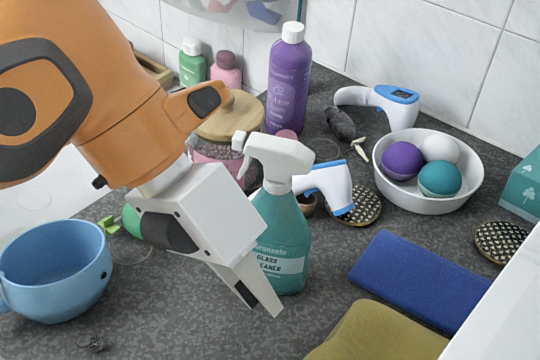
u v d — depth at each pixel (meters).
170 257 0.842
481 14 0.959
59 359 0.727
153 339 0.751
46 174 1.909
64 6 0.467
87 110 0.469
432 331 0.736
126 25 1.568
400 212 0.927
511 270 0.412
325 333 0.769
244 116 0.869
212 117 0.864
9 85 0.426
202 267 0.833
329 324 0.779
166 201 0.510
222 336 0.758
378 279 0.820
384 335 0.714
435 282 0.821
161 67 1.519
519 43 0.945
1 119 0.423
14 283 0.696
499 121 1.032
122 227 0.877
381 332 0.714
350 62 1.166
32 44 0.445
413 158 0.927
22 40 0.447
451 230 0.906
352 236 0.887
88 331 0.755
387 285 0.813
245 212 0.521
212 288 0.809
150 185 0.529
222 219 0.510
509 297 0.396
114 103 0.488
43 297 0.705
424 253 0.856
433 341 0.717
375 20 1.084
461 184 0.915
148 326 0.763
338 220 0.899
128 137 0.494
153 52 1.554
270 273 0.775
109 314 0.773
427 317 0.782
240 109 0.880
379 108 1.051
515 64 0.965
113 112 0.488
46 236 0.777
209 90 0.538
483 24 0.965
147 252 0.847
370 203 0.918
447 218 0.923
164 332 0.758
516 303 0.393
